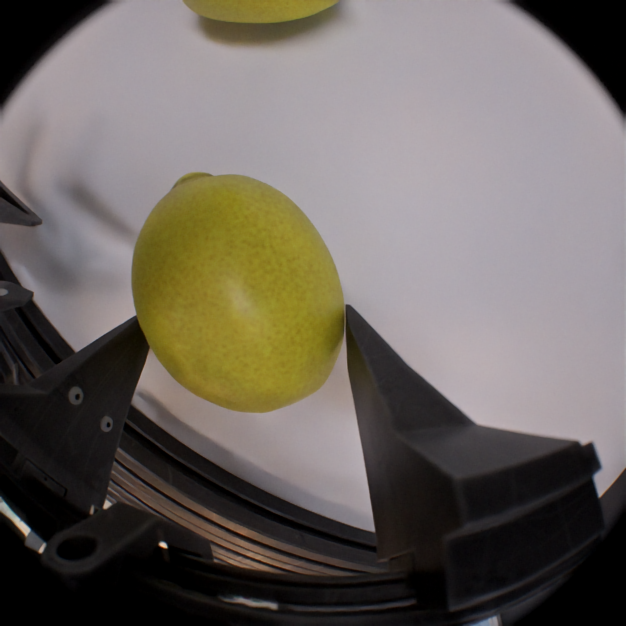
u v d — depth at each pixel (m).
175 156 0.120
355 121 0.110
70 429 0.059
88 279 0.145
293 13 0.070
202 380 0.075
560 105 0.084
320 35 0.093
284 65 0.101
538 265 0.121
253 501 0.171
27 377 0.132
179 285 0.067
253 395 0.080
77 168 0.122
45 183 0.125
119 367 0.084
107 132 0.114
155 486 0.143
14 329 0.123
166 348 0.073
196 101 0.109
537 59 0.074
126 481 0.149
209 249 0.066
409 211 0.121
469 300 0.132
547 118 0.091
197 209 0.069
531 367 0.140
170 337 0.071
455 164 0.111
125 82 0.103
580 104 0.078
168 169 0.122
